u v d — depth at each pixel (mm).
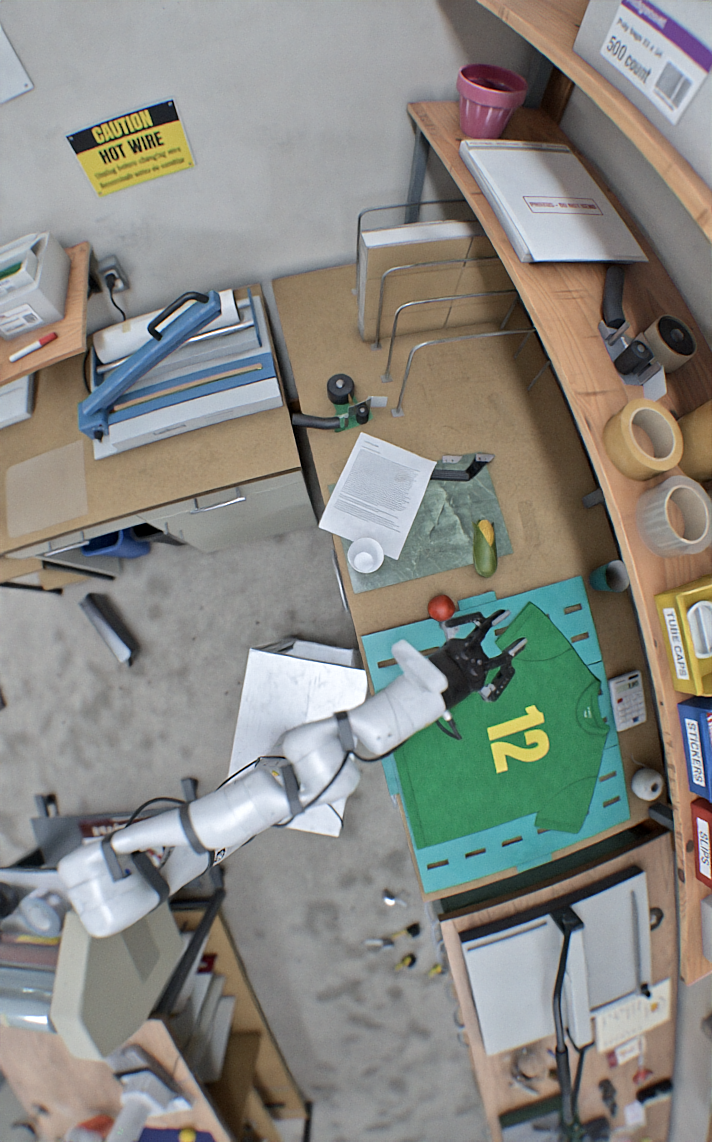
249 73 578
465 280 954
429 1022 1567
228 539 1749
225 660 1891
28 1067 780
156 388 1055
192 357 1055
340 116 718
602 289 594
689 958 419
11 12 312
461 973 869
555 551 1050
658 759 957
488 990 805
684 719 475
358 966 1639
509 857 916
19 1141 931
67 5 343
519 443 1096
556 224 574
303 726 498
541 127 675
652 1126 686
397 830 1762
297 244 1090
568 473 1083
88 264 840
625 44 235
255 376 1055
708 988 700
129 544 1720
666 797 938
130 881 388
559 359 570
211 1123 768
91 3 356
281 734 1061
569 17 320
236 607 1928
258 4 443
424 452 1092
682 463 533
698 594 509
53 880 895
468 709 975
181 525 1402
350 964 1642
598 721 966
